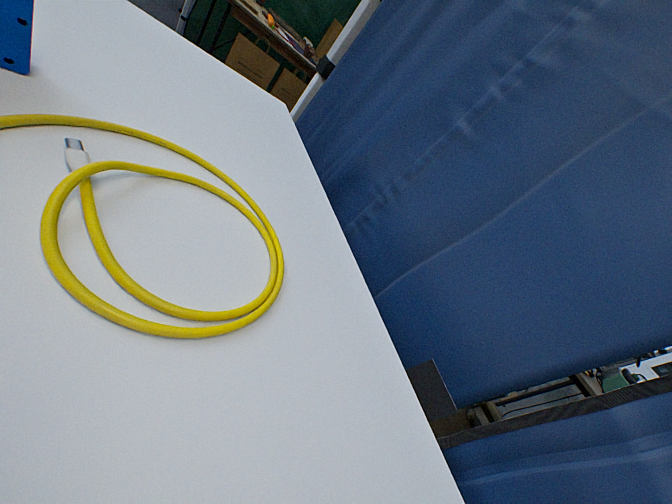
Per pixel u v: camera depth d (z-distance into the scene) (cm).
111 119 26.8
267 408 20.1
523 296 37.2
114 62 32.4
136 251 20.6
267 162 42.3
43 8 30.0
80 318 16.1
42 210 18.2
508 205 39.9
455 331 42.6
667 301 28.6
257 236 30.6
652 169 30.6
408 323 48.4
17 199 17.7
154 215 23.5
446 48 51.5
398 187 54.3
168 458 15.0
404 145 54.9
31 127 21.1
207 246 25.2
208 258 24.5
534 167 38.5
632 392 28.7
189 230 25.0
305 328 27.1
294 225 36.8
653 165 30.6
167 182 26.7
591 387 162.7
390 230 54.2
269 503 16.8
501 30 45.2
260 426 19.0
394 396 29.7
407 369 47.2
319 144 75.7
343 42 75.6
